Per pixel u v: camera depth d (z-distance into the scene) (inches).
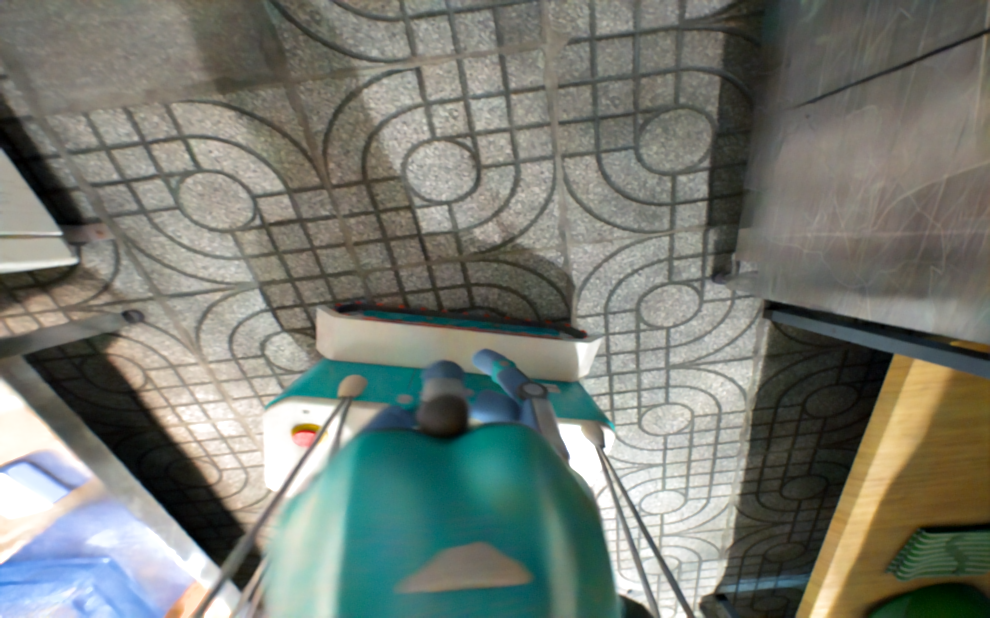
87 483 17.03
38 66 15.65
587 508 2.44
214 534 30.11
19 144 16.95
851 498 18.98
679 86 16.67
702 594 36.55
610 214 19.20
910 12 9.58
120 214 18.49
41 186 17.79
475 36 15.62
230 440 25.53
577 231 19.56
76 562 19.23
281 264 19.91
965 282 9.69
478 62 16.04
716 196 18.94
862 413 26.11
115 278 19.99
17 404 14.88
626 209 19.11
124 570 20.11
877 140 10.94
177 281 20.17
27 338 15.44
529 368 17.41
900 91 10.14
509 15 15.33
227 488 27.70
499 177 18.21
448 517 1.99
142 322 21.24
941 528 19.66
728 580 35.52
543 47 15.86
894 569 21.39
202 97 16.33
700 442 26.95
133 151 17.22
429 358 16.99
